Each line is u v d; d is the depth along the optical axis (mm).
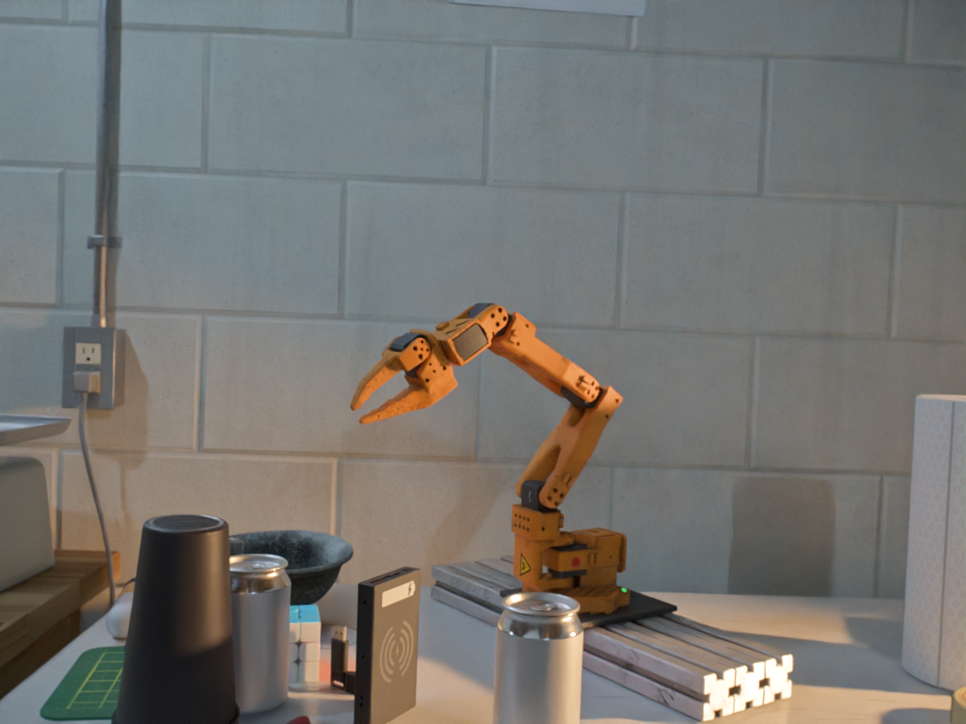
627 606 1023
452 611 1144
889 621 1169
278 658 823
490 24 1389
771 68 1404
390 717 817
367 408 1405
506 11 1389
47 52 1373
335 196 1392
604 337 1411
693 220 1408
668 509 1423
